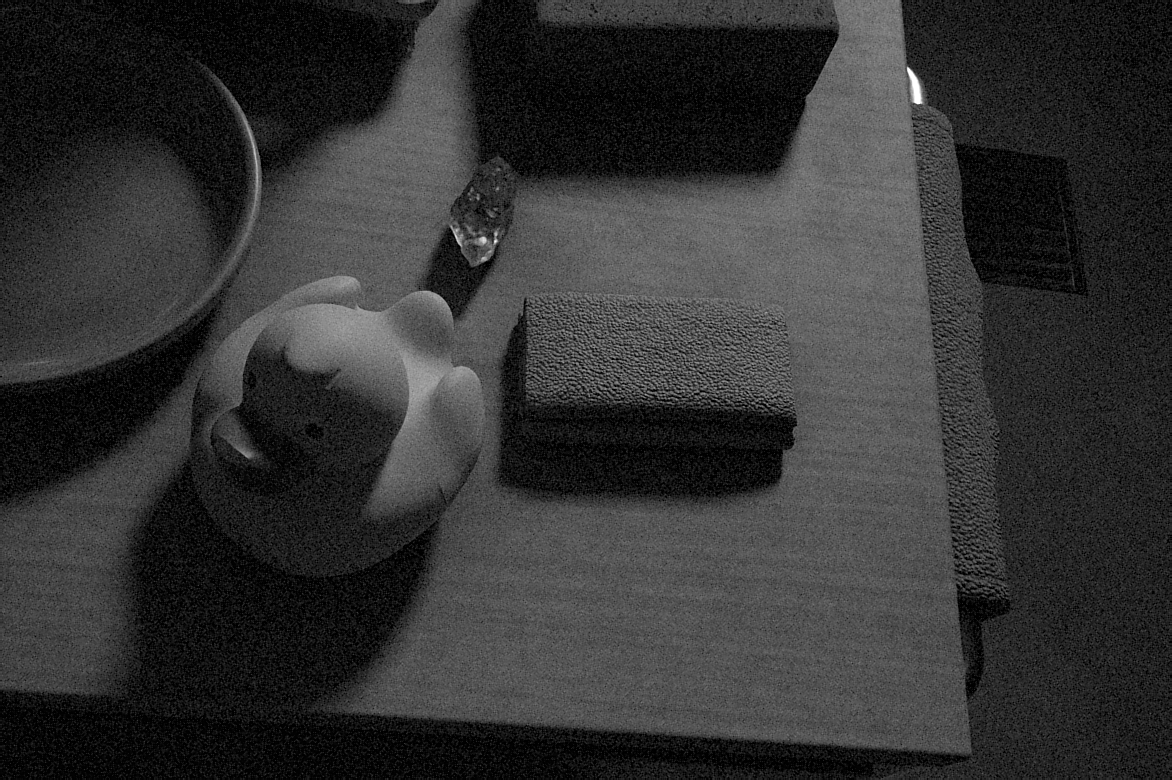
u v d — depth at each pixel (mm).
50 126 429
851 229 482
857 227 483
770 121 499
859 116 509
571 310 419
